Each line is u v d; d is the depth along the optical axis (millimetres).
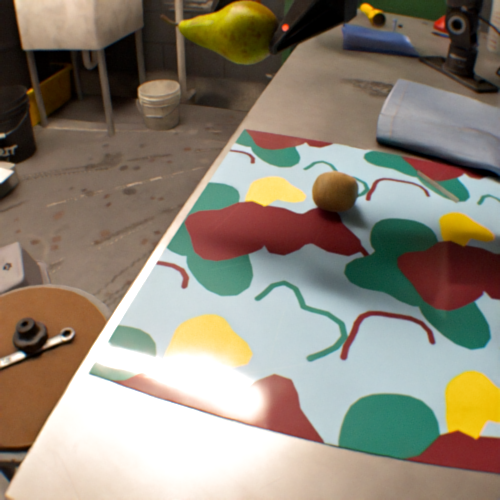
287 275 401
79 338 683
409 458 269
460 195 509
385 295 384
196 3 2374
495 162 533
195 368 324
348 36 1008
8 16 2153
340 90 747
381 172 541
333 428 288
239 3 351
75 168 2208
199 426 289
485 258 423
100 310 746
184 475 261
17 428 550
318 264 413
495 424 284
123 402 300
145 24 2535
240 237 440
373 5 2261
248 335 349
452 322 360
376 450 274
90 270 1649
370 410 299
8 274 1211
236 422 292
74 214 1912
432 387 312
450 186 523
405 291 388
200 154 2323
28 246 1741
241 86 2640
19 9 2055
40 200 1990
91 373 315
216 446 278
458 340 345
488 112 714
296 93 728
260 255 421
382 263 416
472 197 507
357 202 490
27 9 2045
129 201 1993
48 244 1755
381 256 423
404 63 895
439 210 484
